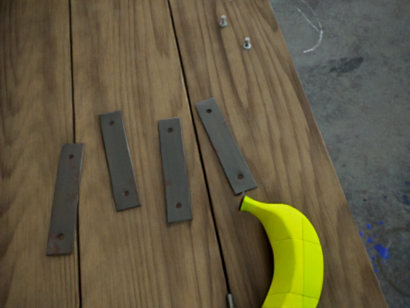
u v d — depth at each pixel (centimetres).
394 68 169.4
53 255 47.9
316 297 40.5
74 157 53.8
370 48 175.3
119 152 53.9
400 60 171.3
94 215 50.0
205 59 61.4
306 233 43.6
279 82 58.6
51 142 55.5
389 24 181.5
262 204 46.7
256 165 52.3
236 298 44.5
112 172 52.5
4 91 60.2
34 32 65.9
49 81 60.7
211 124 55.3
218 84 59.0
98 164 53.5
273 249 44.3
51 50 63.8
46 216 50.3
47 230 49.4
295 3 190.8
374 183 144.9
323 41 178.5
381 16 184.1
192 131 55.3
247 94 57.8
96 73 61.1
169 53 62.3
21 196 51.8
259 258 46.5
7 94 59.9
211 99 57.4
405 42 176.0
